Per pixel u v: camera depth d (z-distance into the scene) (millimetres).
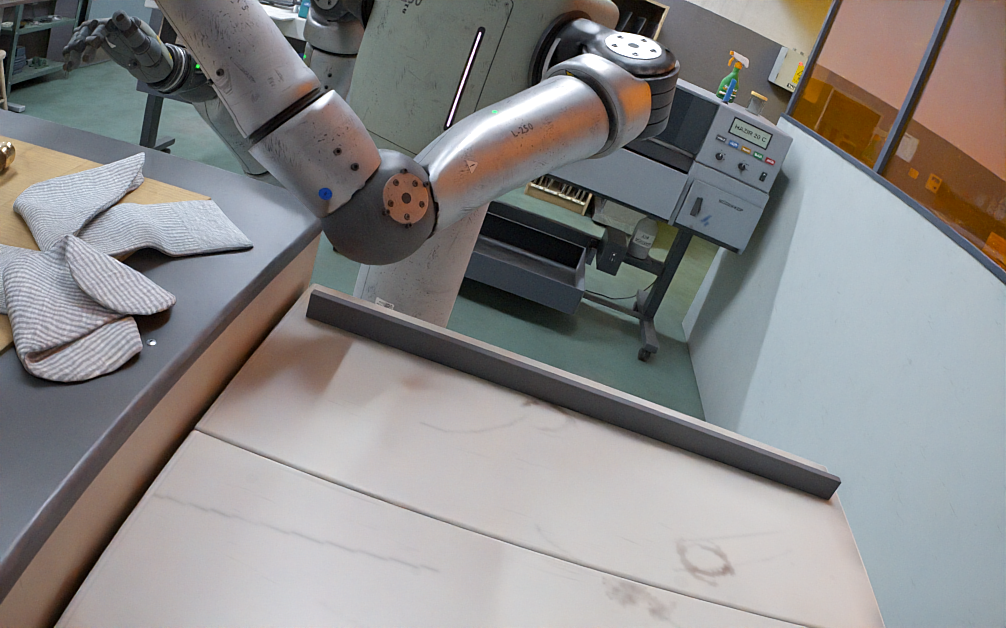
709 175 2649
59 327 365
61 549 309
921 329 1556
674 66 697
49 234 423
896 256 1763
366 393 565
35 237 430
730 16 4565
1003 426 1159
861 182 2084
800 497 660
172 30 2733
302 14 2561
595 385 703
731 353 2830
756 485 651
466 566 450
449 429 564
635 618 458
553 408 642
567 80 650
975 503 1176
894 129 1943
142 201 548
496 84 761
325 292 675
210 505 413
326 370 572
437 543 458
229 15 433
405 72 805
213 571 373
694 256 4797
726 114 2534
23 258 383
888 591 1358
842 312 2001
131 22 586
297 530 424
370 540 440
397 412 559
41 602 294
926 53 1800
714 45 4698
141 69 684
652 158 2929
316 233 637
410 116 820
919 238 1661
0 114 625
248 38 445
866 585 572
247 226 580
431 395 594
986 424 1215
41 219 440
